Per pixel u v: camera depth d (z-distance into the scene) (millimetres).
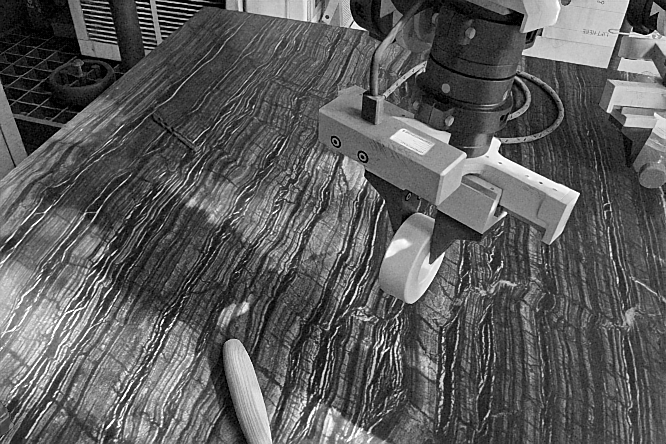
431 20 389
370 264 654
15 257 653
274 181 756
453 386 545
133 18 1014
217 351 568
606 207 730
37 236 677
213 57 991
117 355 563
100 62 1304
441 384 546
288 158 792
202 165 778
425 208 723
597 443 506
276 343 576
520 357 569
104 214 706
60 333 580
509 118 863
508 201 416
